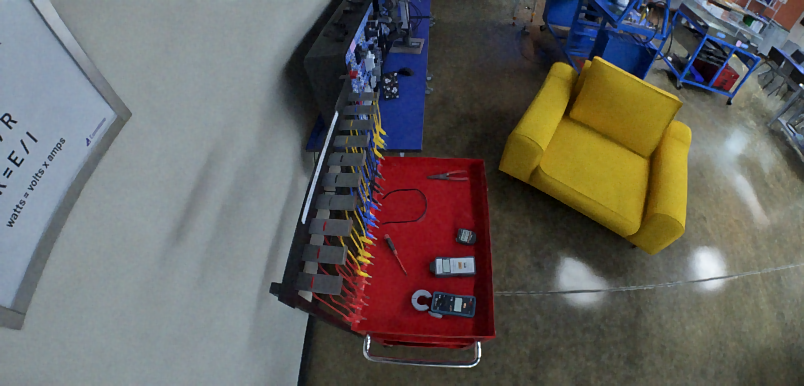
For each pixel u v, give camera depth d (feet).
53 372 0.830
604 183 5.300
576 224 6.267
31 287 0.795
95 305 1.262
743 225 5.698
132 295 1.612
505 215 6.518
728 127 8.057
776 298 4.313
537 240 6.126
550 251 5.960
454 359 4.915
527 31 11.190
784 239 5.171
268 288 3.792
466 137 7.899
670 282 5.217
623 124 5.505
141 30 1.517
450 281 3.171
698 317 4.639
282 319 4.147
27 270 0.785
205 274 2.531
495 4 13.330
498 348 4.963
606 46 6.724
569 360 4.678
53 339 0.890
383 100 5.178
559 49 10.623
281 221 4.216
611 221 5.132
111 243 1.462
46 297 0.901
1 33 0.525
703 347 4.243
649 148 5.477
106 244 1.416
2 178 0.663
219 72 2.584
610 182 5.289
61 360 0.908
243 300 3.175
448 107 8.623
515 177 6.437
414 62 5.856
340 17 3.910
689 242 5.684
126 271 1.581
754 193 6.255
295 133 4.555
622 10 6.352
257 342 3.394
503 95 8.879
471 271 3.118
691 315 4.703
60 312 0.981
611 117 5.611
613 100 5.378
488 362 4.835
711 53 7.798
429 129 8.130
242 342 3.061
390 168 4.087
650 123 5.108
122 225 1.571
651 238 4.812
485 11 12.754
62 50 0.916
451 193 3.809
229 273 2.936
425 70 5.663
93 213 1.314
